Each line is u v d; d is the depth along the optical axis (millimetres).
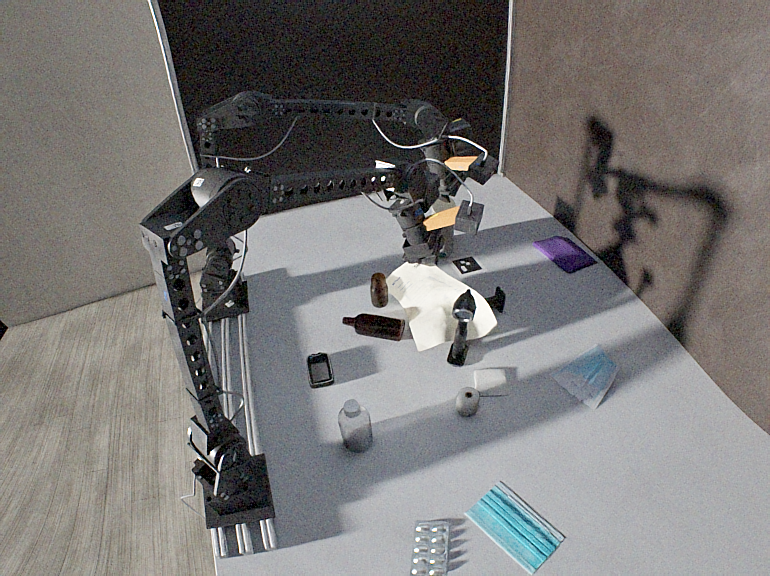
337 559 611
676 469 664
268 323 1054
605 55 894
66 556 1291
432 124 831
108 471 1591
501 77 1378
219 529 628
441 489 706
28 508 1433
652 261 974
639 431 747
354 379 909
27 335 2320
